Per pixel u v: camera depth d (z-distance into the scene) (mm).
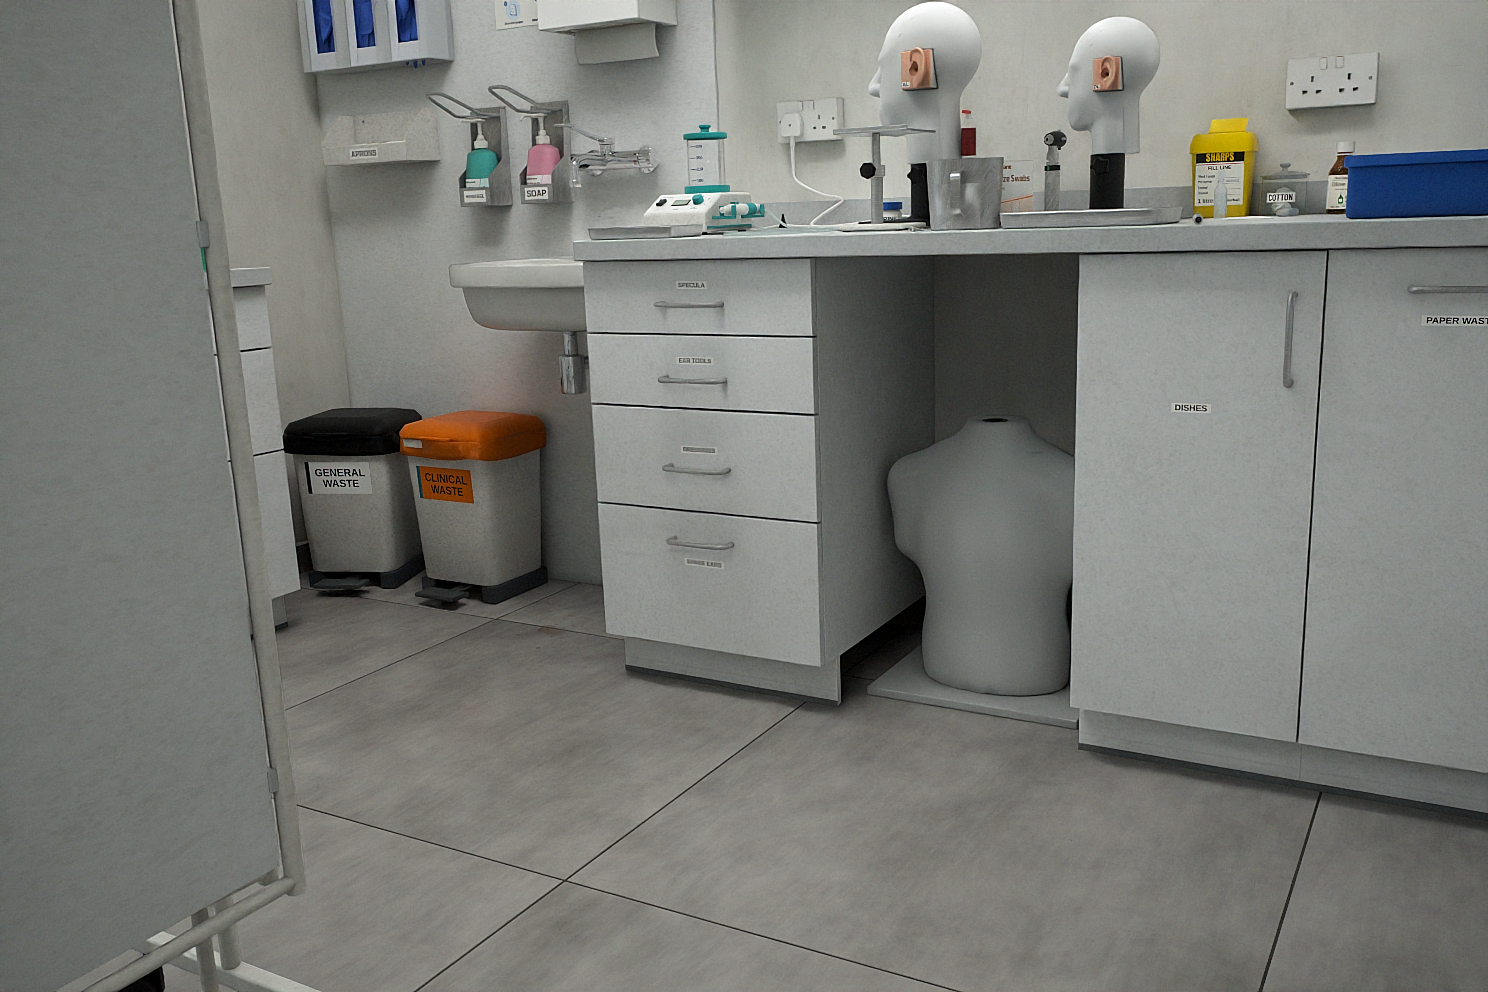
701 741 2355
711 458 2442
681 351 2424
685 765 2256
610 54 2957
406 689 2674
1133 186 2506
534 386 3343
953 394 2783
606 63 3029
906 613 2951
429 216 3399
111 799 1206
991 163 2109
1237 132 2275
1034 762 2215
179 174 1215
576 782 2204
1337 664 1953
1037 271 2635
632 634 2629
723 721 2444
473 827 2055
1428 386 1813
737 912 1777
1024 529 2370
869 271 2462
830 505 2396
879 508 2593
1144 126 2472
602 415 2549
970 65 2354
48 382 1121
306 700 2634
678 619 2562
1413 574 1874
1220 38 2374
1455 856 1853
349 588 3334
